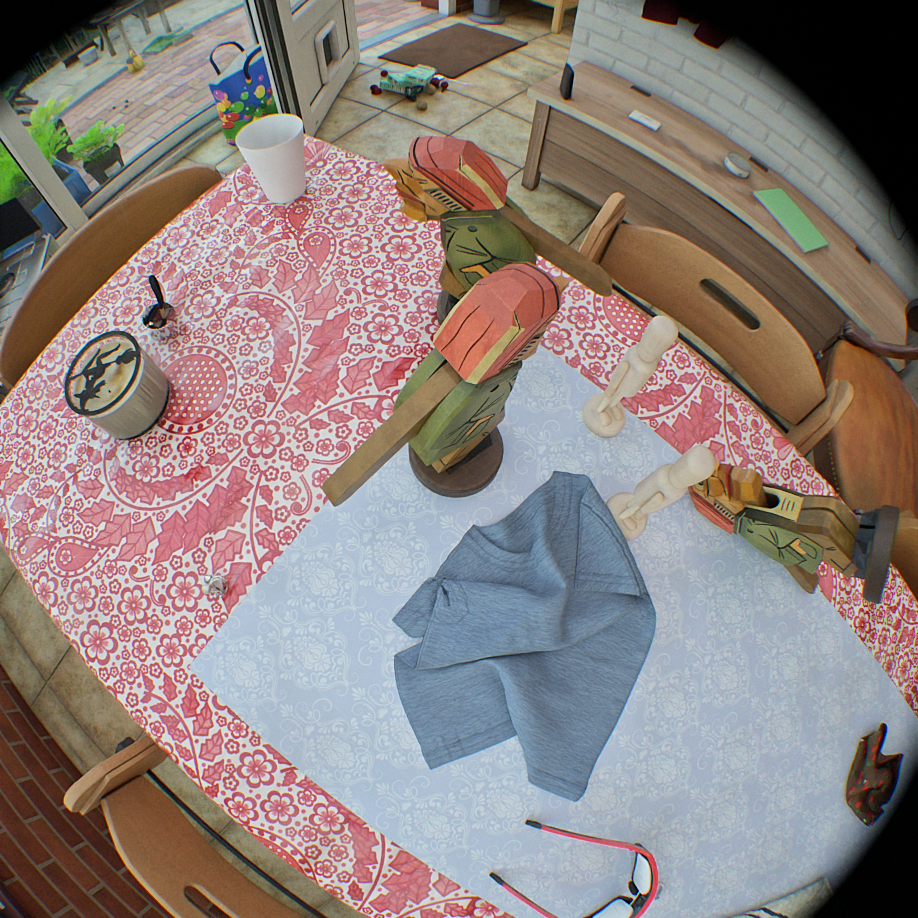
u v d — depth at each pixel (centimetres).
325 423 55.0
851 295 92.3
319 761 46.9
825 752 42.8
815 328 110.7
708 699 46.1
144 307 60.3
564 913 41.2
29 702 120.5
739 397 53.4
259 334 58.1
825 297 99.4
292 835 44.5
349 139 164.5
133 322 59.9
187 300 60.1
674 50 92.4
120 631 50.6
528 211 151.7
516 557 50.2
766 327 56.6
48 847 79.0
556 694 46.6
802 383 56.1
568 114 114.5
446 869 43.5
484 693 47.7
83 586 51.9
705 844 41.9
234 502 53.4
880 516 31.4
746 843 41.2
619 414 51.5
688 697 46.4
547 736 45.2
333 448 54.3
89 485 54.8
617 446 53.0
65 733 118.4
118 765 48.0
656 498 38.7
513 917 41.6
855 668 44.9
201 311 59.5
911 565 52.3
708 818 42.7
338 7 137.7
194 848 50.6
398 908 42.5
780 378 59.1
